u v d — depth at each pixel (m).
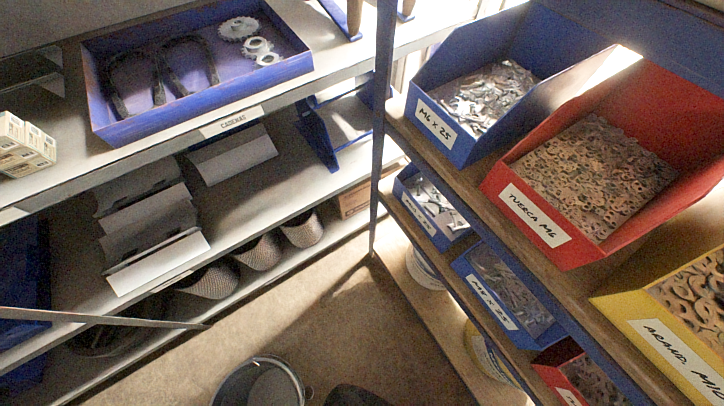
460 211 0.408
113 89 0.444
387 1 0.315
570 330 0.323
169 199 0.798
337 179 0.845
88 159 0.390
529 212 0.316
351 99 1.030
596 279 0.314
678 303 0.266
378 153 0.572
